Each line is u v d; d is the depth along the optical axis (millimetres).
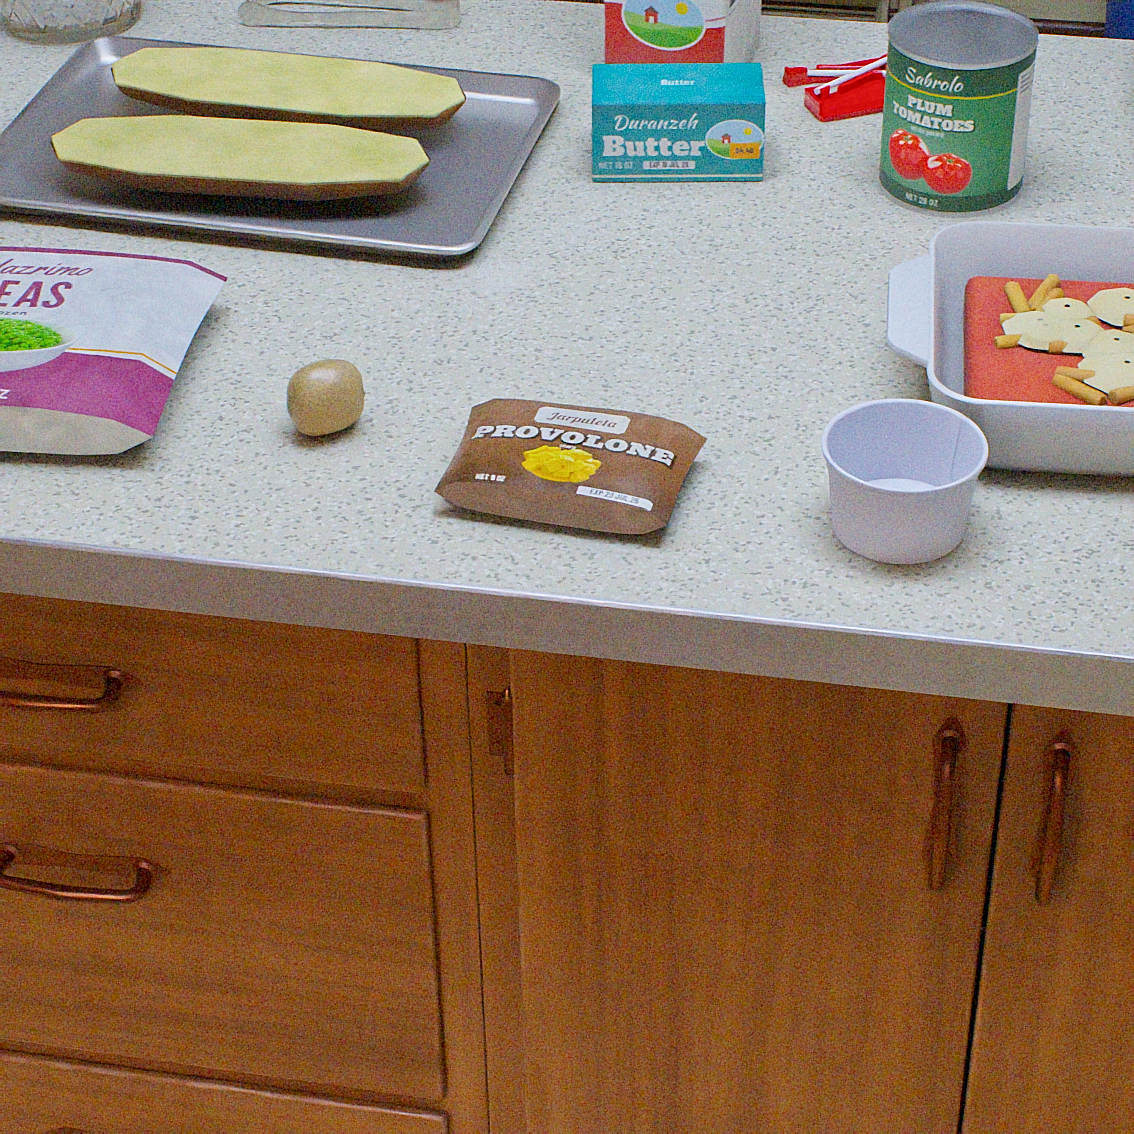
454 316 1688
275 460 1555
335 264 1745
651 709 1529
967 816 1533
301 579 1468
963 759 1505
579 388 1615
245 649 1562
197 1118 1849
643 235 1771
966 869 1559
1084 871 1542
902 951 1611
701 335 1664
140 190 1830
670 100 1796
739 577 1454
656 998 1680
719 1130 1748
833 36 2022
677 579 1453
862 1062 1680
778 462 1546
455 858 1652
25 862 1716
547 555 1474
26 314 1615
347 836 1644
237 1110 1834
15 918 1754
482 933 1690
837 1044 1674
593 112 1798
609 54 1947
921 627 1415
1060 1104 1668
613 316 1685
